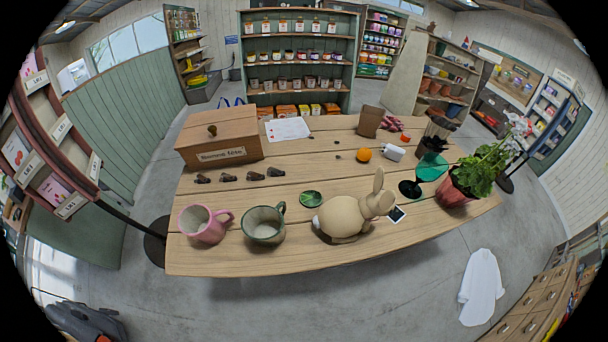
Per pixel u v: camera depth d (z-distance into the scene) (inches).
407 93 75.34
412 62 63.82
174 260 12.42
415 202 18.44
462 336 18.36
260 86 64.38
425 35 48.25
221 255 13.55
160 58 54.15
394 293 32.72
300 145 24.05
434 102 88.61
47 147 5.58
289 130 26.11
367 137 26.19
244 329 25.41
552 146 21.64
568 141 32.59
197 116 20.15
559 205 41.76
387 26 93.45
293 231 15.76
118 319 15.72
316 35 47.00
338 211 13.26
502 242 38.62
